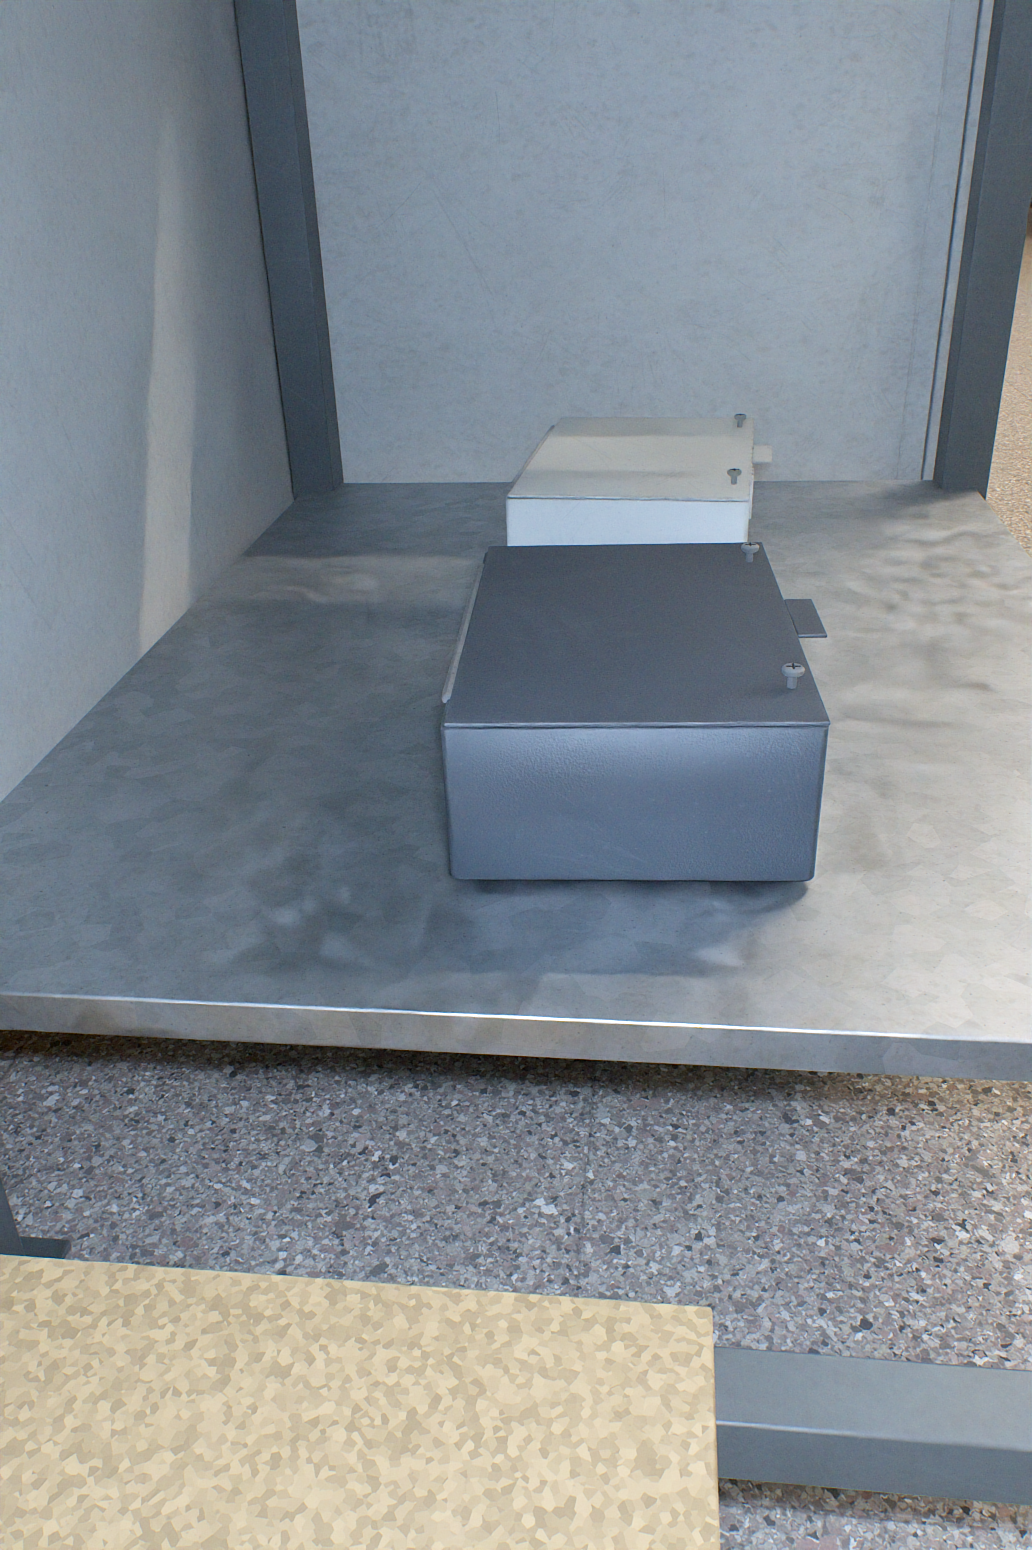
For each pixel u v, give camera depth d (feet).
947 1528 1.803
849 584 2.882
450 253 3.698
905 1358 2.050
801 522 3.326
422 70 3.477
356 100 3.533
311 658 2.597
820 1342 2.082
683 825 1.723
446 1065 2.726
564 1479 1.215
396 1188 2.417
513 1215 2.347
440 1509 1.193
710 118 3.451
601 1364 1.325
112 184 2.743
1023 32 3.029
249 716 2.352
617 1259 2.248
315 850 1.908
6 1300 1.426
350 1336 1.367
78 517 2.622
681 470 2.808
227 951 1.681
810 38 3.334
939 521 3.290
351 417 3.967
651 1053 1.540
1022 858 1.816
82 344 2.621
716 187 3.531
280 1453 1.249
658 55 3.394
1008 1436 1.306
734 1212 2.334
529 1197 2.385
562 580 2.170
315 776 2.125
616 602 2.063
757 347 3.723
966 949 1.626
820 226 3.548
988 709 2.264
